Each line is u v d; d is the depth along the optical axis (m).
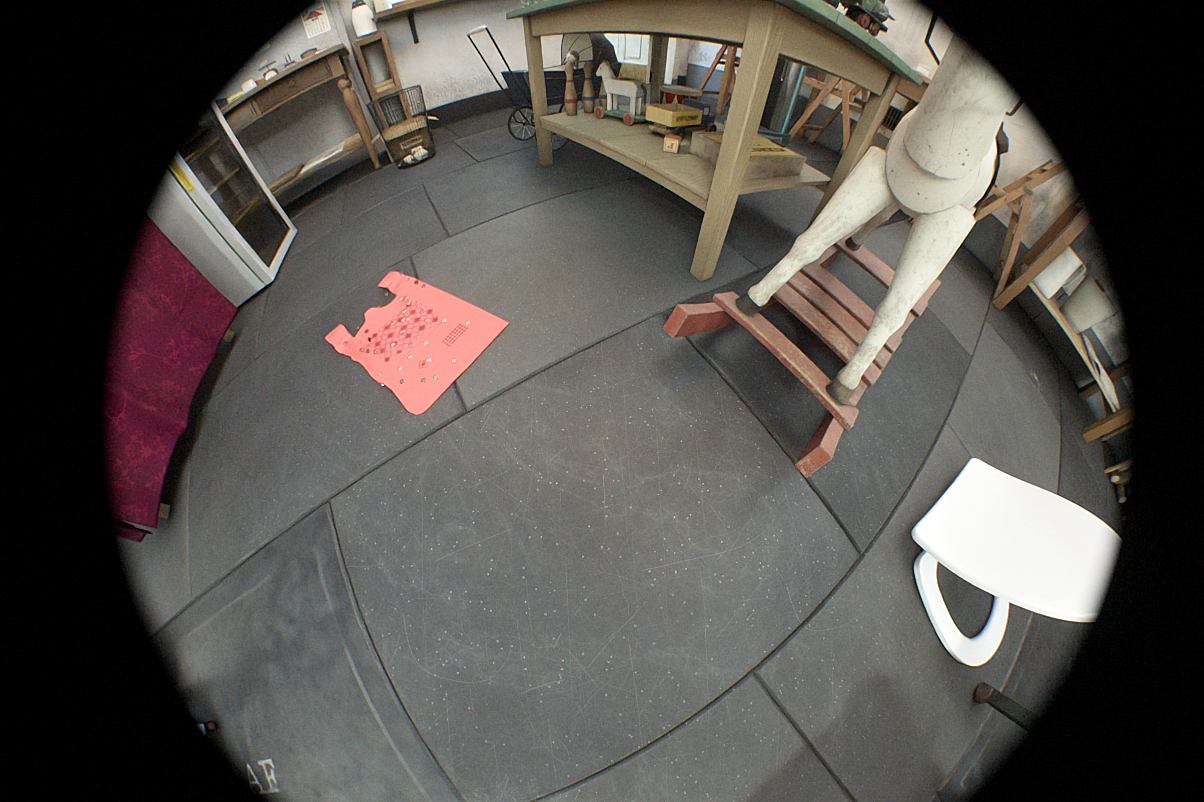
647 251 0.769
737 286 0.723
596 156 1.091
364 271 0.756
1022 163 0.553
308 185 1.203
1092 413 0.683
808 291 0.640
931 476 0.517
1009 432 0.577
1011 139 0.528
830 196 0.710
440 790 0.264
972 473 0.453
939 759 0.240
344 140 1.151
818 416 0.571
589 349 0.621
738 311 0.515
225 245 0.529
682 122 0.651
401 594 0.410
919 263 0.283
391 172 1.155
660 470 0.519
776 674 0.374
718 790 0.288
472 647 0.386
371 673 0.343
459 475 0.503
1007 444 0.558
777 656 0.387
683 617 0.419
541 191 0.928
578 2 0.355
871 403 0.591
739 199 0.953
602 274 0.721
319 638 0.352
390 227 0.867
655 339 0.636
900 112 0.984
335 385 0.575
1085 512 0.202
